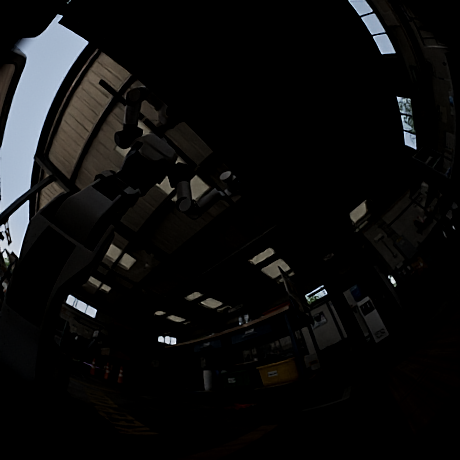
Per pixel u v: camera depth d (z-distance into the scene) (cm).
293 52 22.1
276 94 30.1
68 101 168.0
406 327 109.7
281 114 33.5
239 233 503.4
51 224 18.9
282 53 22.5
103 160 298.0
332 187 48.9
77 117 206.4
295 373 96.2
